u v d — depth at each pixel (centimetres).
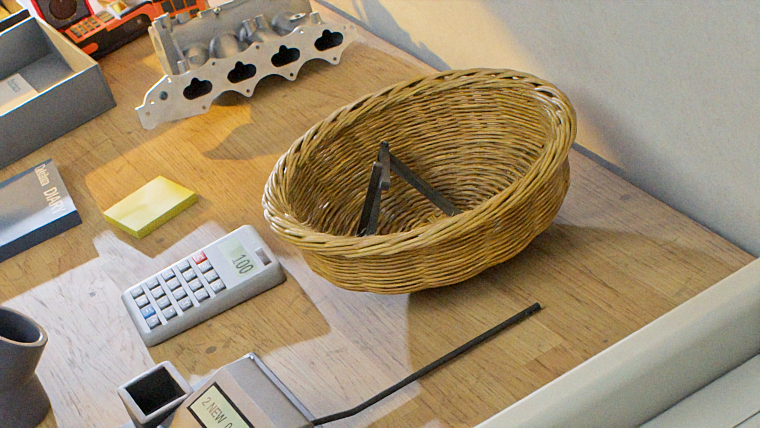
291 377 142.5
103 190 182.9
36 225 178.1
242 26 190.5
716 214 138.1
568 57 148.7
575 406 99.7
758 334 102.5
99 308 163.4
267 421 128.2
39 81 213.0
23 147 196.9
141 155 186.2
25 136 196.4
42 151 196.8
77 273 170.5
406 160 156.9
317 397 139.0
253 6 191.0
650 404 101.7
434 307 142.8
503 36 159.7
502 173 150.9
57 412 151.7
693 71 128.6
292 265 156.4
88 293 166.5
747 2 115.6
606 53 141.1
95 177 186.1
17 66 218.5
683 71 130.1
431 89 153.6
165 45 189.1
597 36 141.0
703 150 134.1
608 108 146.7
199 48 189.5
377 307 145.9
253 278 153.6
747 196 131.3
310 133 153.8
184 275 158.6
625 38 136.3
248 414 130.2
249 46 189.4
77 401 151.9
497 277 142.8
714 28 121.9
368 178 156.8
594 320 133.2
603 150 152.5
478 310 140.1
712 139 131.7
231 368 135.6
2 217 182.7
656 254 136.9
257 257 156.0
